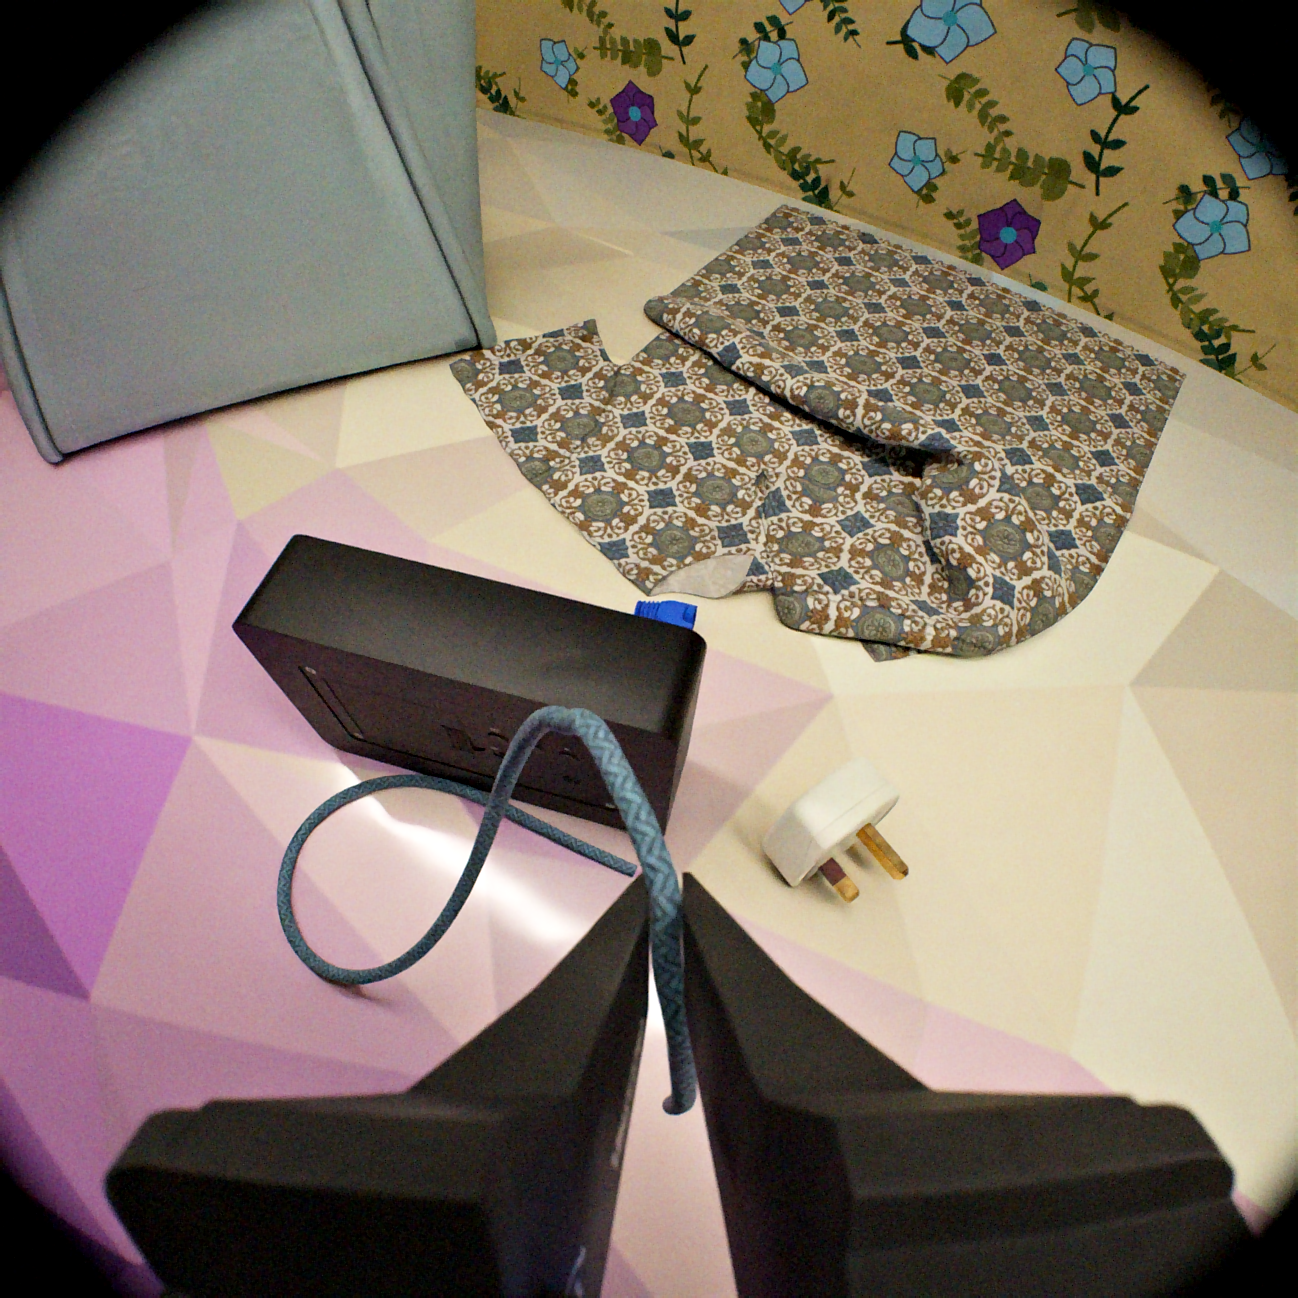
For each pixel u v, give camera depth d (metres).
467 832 0.295
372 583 0.234
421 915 0.277
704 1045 0.094
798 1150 0.054
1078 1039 0.260
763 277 0.510
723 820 0.302
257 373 0.401
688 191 0.582
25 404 0.353
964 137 0.477
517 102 0.647
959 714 0.332
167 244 0.326
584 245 0.529
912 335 0.481
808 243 0.540
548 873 0.287
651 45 0.542
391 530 0.376
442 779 0.301
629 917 0.103
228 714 0.317
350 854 0.288
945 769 0.317
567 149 0.621
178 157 0.298
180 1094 0.238
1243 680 0.349
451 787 0.299
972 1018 0.264
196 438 0.409
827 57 0.483
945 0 0.411
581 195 0.572
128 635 0.337
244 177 0.318
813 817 0.252
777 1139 0.060
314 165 0.328
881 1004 0.266
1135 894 0.290
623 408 0.428
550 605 0.232
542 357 0.451
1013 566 0.348
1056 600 0.352
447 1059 0.070
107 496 0.384
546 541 0.376
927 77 0.458
